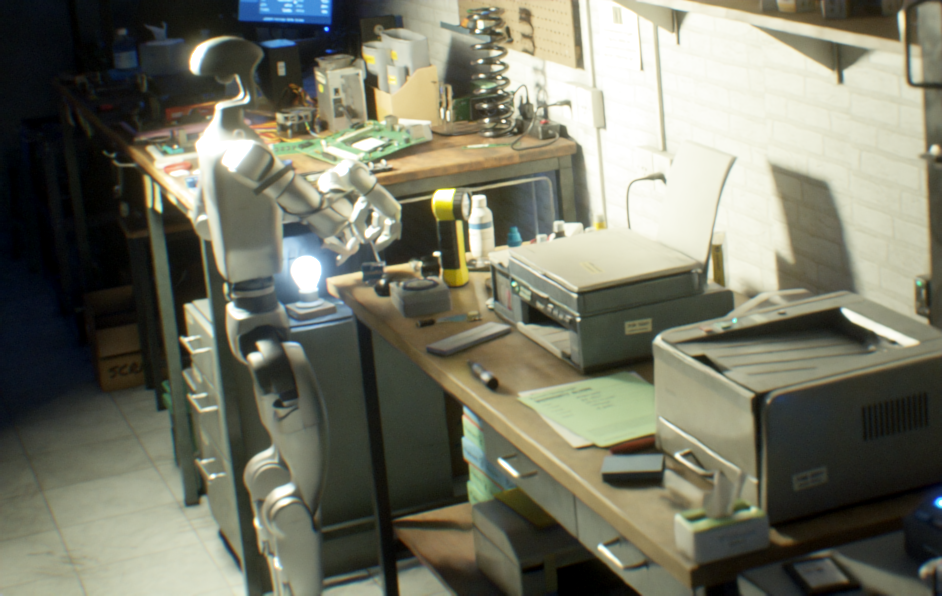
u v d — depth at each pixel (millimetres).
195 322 4478
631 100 4103
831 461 2628
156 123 5006
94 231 7548
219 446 4438
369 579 4377
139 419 5615
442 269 3939
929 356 2670
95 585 4471
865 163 3231
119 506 4949
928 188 2205
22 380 6084
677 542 2560
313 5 5937
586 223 4458
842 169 3307
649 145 4047
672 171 3611
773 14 2956
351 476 4383
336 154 4395
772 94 3502
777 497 2603
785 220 3533
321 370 4313
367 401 4097
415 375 4405
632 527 2666
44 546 4728
